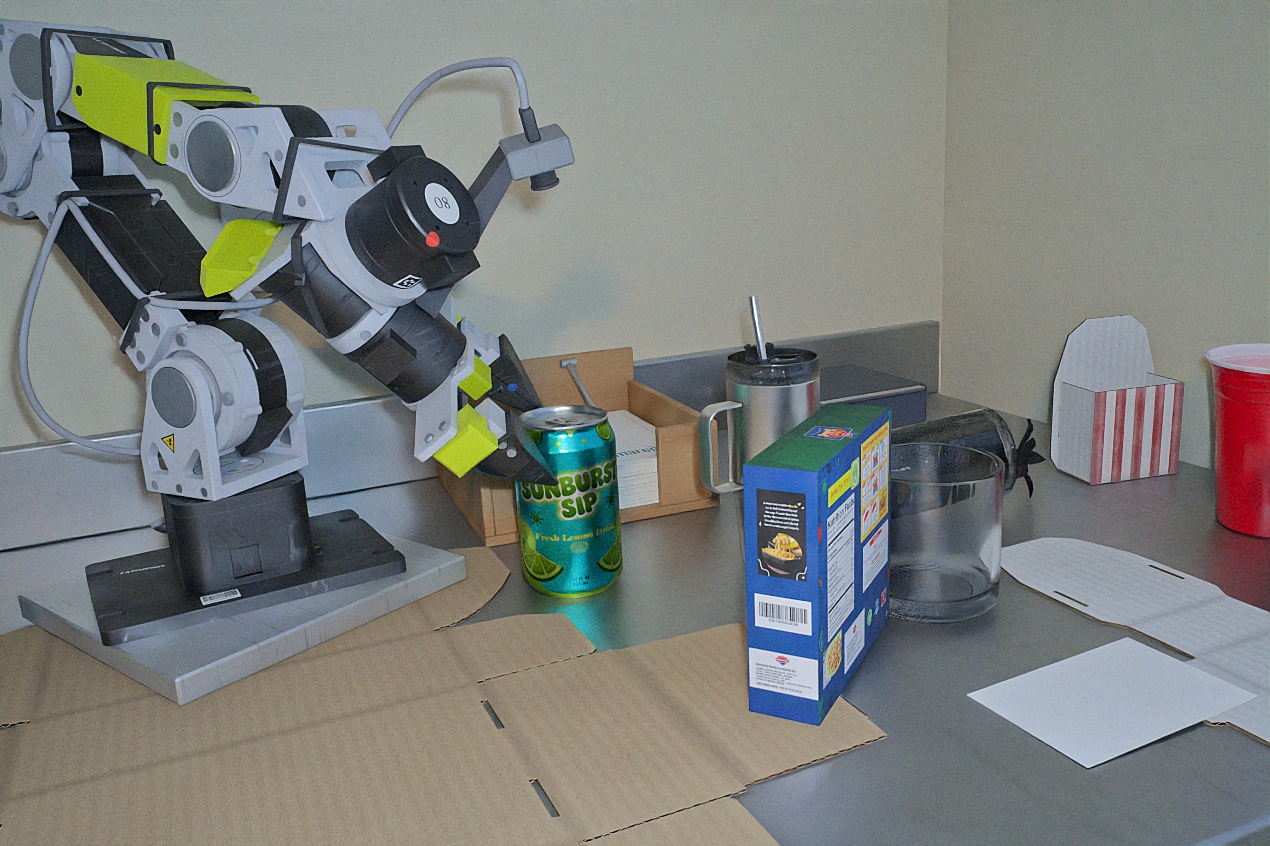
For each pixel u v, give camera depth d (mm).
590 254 1001
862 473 543
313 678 584
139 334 627
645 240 1021
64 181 639
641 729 515
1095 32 941
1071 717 507
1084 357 858
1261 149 816
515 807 459
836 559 513
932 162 1139
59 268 823
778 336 1105
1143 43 898
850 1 1058
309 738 523
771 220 1073
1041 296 1046
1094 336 855
